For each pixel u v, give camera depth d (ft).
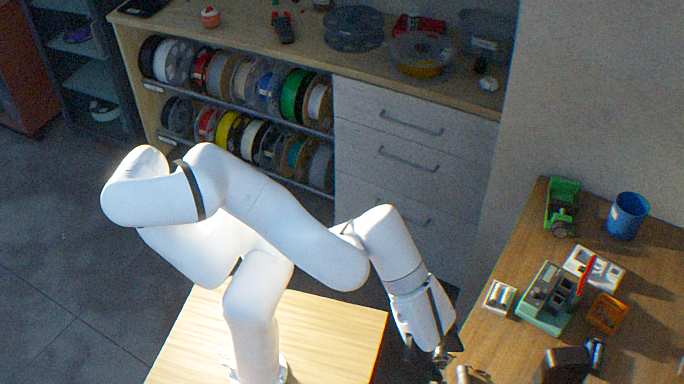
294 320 4.161
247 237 3.409
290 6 6.492
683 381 2.334
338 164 6.393
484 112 4.460
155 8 7.392
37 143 11.208
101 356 7.606
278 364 3.774
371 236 2.779
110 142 10.181
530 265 3.218
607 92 2.874
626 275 2.860
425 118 5.033
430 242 5.965
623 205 3.028
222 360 4.069
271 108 6.973
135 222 3.087
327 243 2.716
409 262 2.735
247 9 6.754
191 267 3.329
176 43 7.875
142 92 8.775
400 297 2.841
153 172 3.144
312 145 7.327
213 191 2.800
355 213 6.680
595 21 2.688
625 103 2.808
